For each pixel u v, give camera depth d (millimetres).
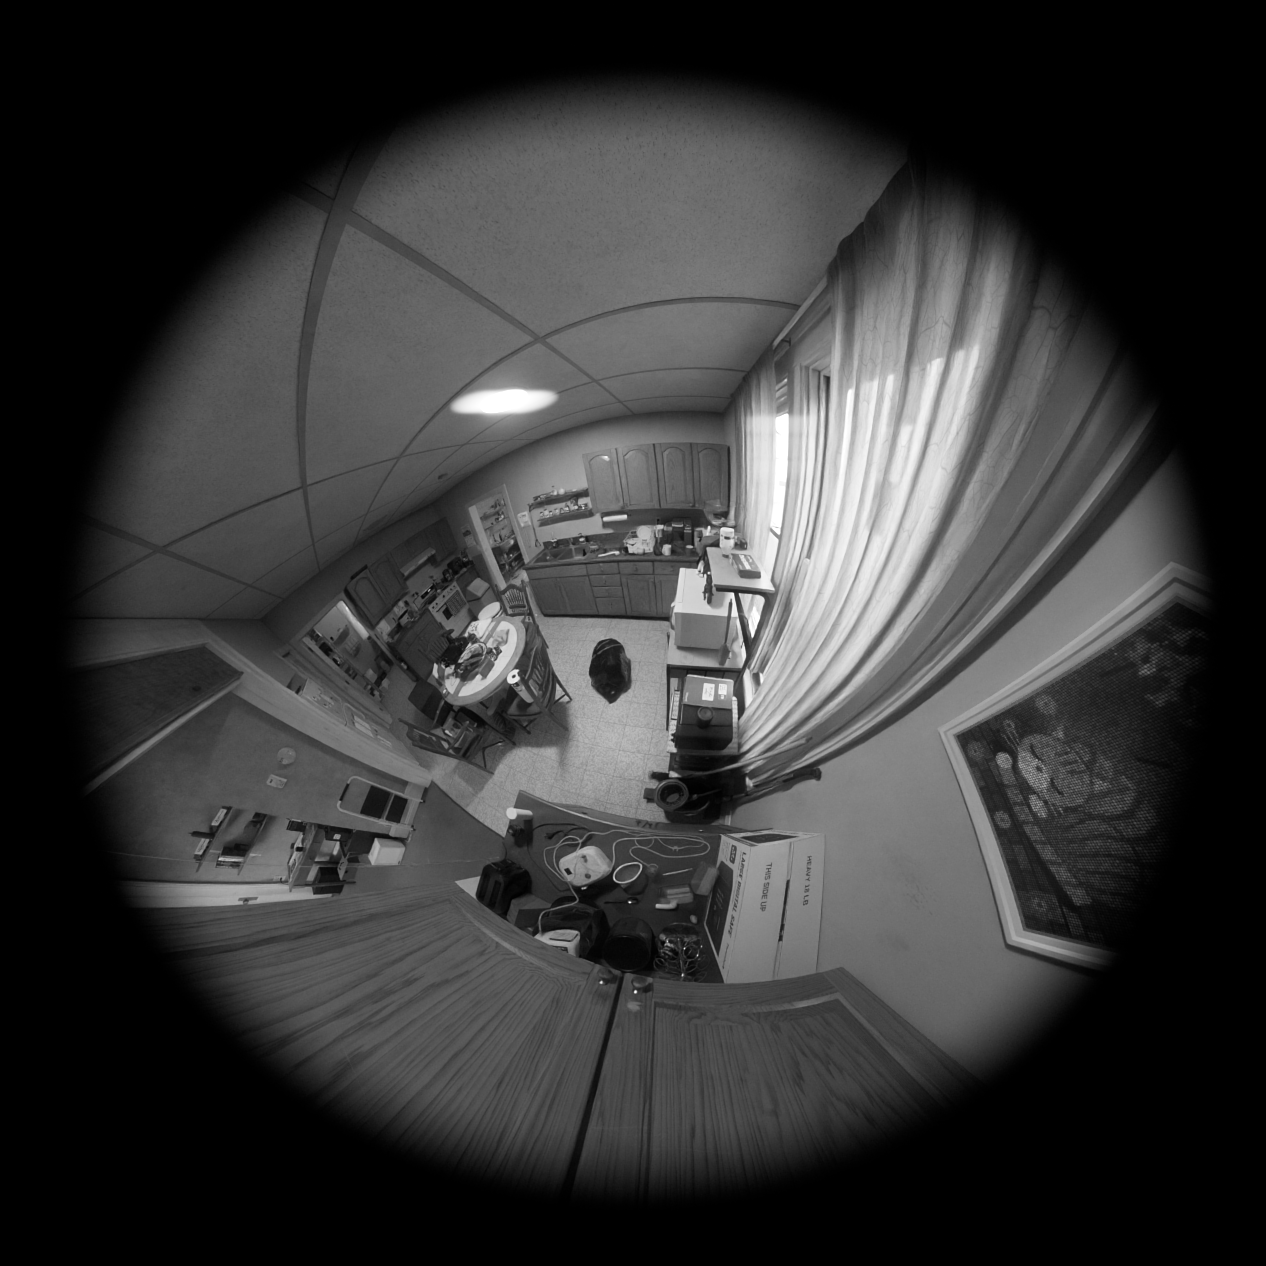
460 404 371
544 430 1391
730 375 500
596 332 214
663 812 1278
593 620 2970
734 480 1493
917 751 114
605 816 964
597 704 2061
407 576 2185
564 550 2735
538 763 1631
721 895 276
